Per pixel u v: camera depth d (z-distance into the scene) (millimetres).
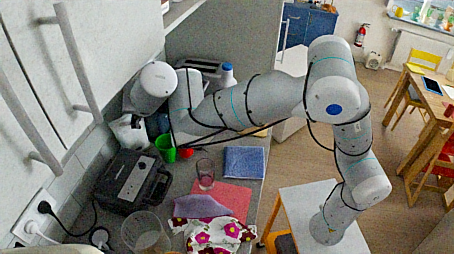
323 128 2462
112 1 340
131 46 424
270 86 467
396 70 3486
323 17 2946
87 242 715
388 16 2903
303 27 3105
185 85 646
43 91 254
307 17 2998
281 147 2266
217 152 1025
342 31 3357
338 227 801
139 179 782
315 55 467
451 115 1501
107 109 889
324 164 2123
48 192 638
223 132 582
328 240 875
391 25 3063
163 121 984
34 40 225
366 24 3103
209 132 590
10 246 497
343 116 429
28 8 205
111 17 349
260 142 1070
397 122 2358
